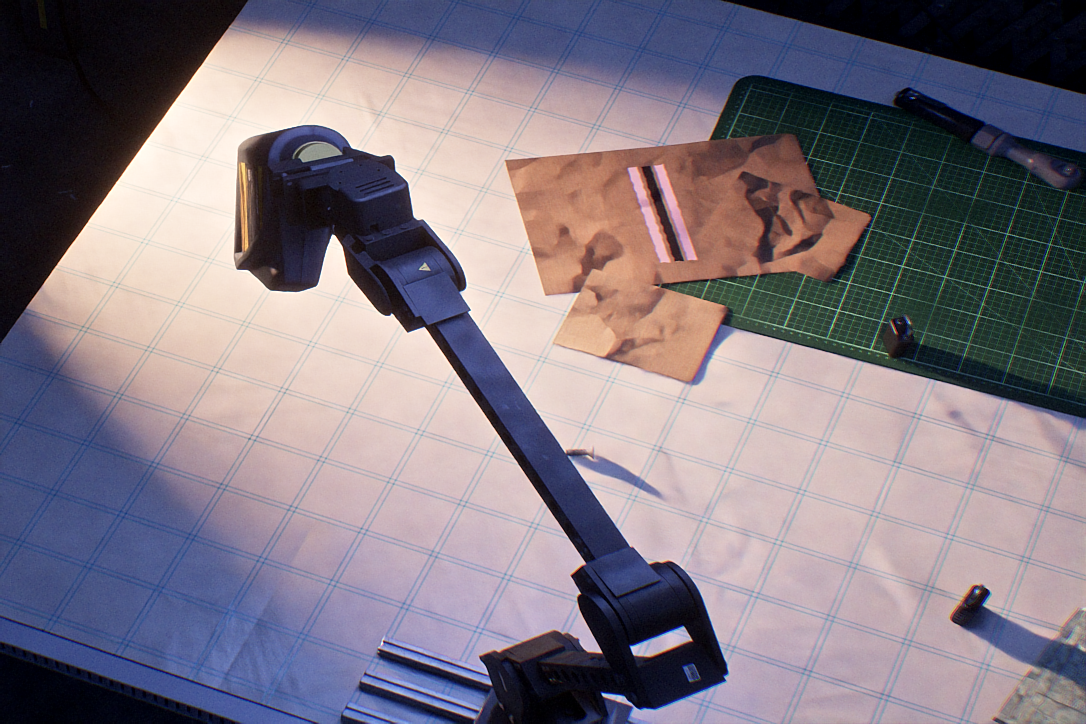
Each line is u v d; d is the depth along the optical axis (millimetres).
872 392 2876
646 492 2791
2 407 2865
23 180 4038
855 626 2684
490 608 2699
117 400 2871
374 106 3153
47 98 4149
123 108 4135
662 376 2890
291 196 2339
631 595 2075
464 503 2783
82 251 3008
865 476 2804
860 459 2818
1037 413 2857
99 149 4079
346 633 2680
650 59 3202
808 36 3227
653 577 2083
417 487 2796
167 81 4173
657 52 3210
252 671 2652
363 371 2896
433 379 2889
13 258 3938
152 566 2733
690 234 3017
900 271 2983
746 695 2632
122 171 4050
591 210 3044
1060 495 2787
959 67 3192
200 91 3170
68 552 2744
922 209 3042
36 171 4050
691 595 2089
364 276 2223
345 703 2628
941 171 3080
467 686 2640
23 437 2839
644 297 2958
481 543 2750
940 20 3532
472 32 3233
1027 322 2935
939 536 2754
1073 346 2913
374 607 2700
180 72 4185
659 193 3060
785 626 2684
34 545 2750
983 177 3074
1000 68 4186
